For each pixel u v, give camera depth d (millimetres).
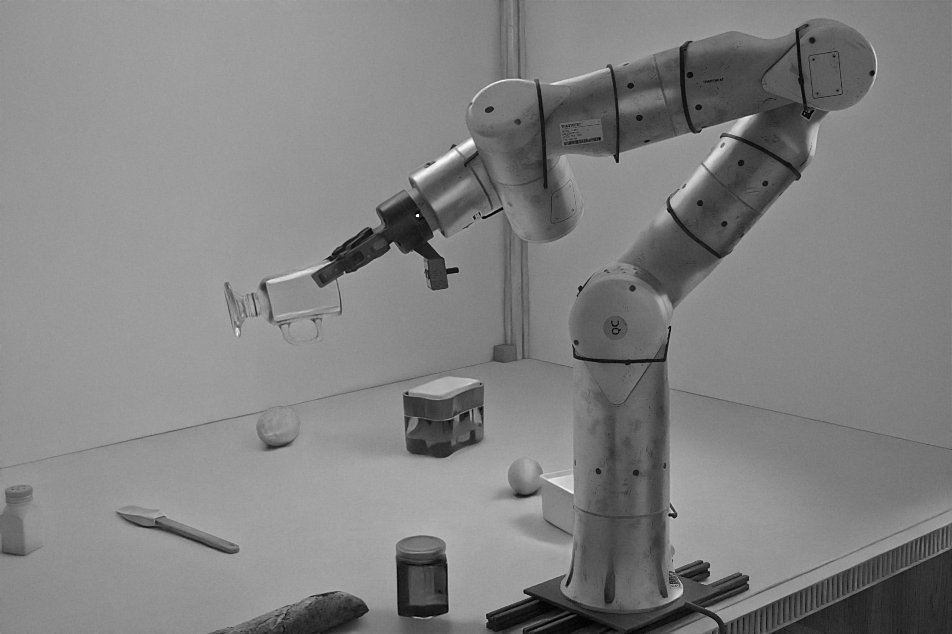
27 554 2126
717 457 2547
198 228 2772
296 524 2235
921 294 2569
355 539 2163
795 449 2587
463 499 2341
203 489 2420
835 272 2699
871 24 2568
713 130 2867
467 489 2393
